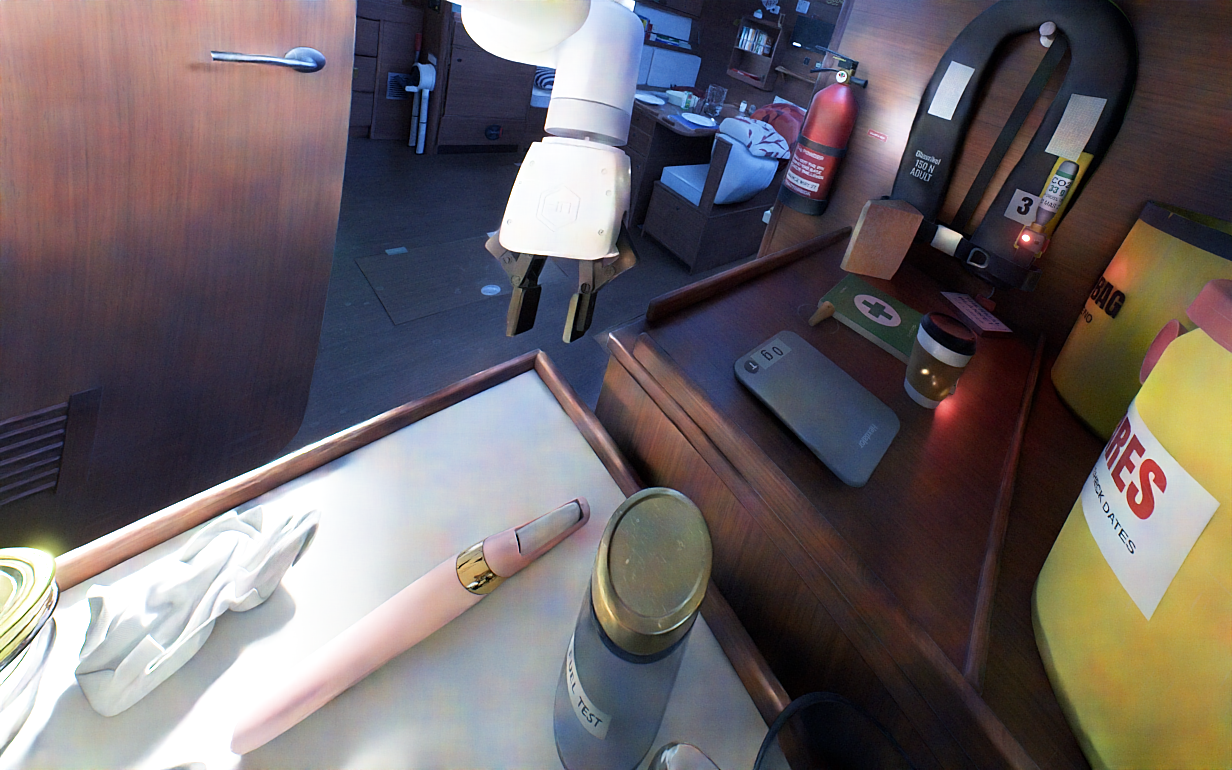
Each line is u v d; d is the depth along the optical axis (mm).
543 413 525
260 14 880
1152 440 333
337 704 333
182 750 315
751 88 4591
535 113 3250
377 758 320
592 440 500
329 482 427
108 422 985
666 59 4591
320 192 1033
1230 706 289
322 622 359
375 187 2404
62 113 802
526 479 461
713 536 444
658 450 489
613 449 485
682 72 4821
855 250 869
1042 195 820
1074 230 854
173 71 845
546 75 3322
